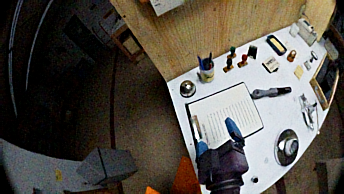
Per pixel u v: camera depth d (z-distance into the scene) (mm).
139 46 1987
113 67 2680
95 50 3448
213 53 491
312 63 233
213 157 145
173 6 246
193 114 441
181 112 469
